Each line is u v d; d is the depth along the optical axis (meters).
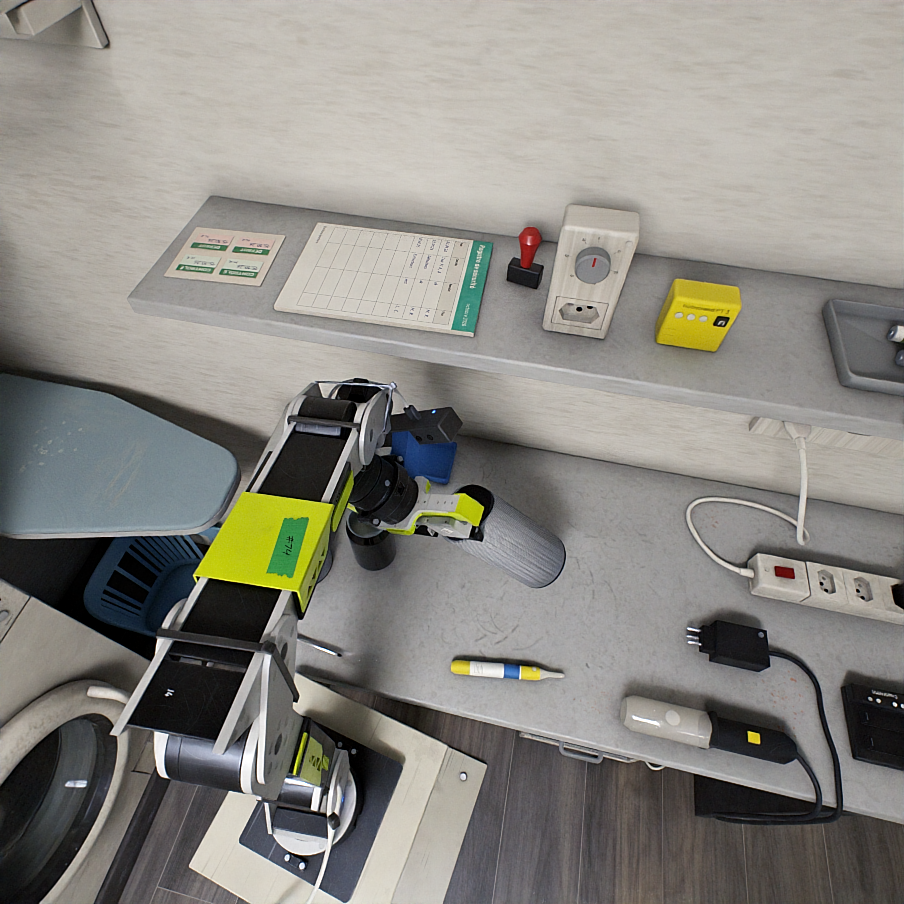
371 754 0.676
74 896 1.162
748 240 0.593
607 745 0.720
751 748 0.686
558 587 0.840
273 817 0.565
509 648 0.789
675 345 0.545
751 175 0.540
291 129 0.604
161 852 1.377
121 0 0.536
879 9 0.423
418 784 0.671
